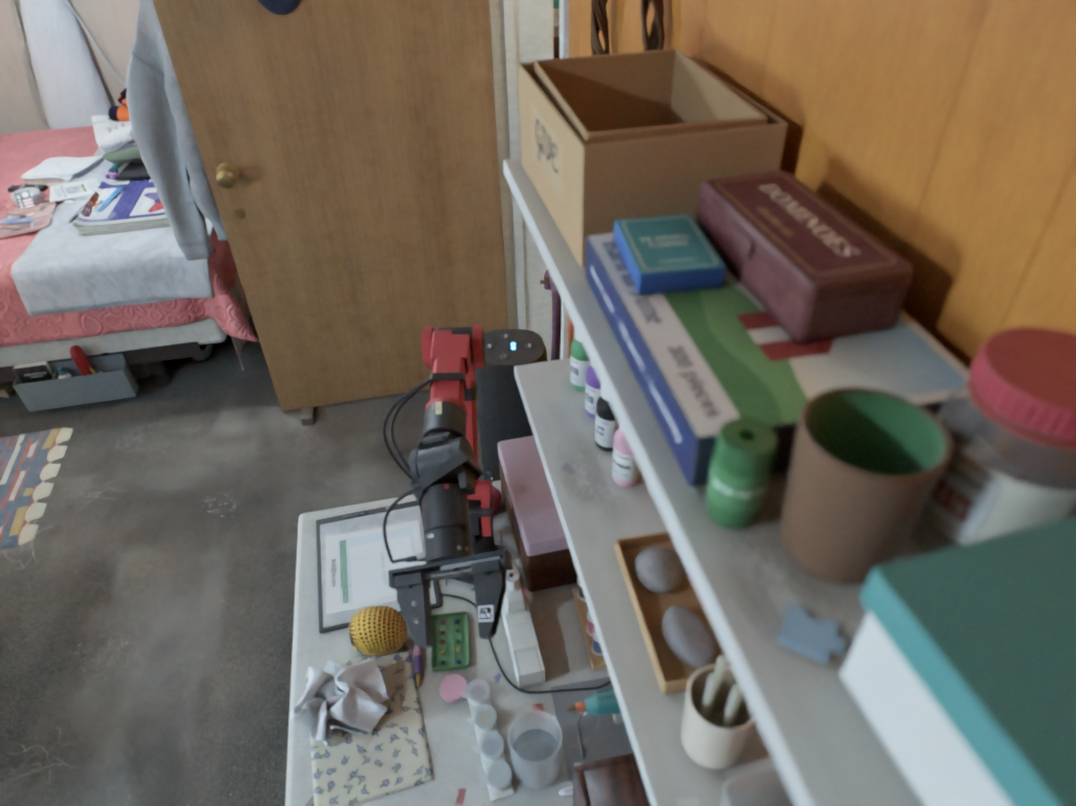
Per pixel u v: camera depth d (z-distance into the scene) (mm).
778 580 398
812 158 628
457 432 971
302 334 2600
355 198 2337
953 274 487
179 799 1720
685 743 622
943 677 275
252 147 2179
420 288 2583
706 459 430
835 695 347
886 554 377
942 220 489
